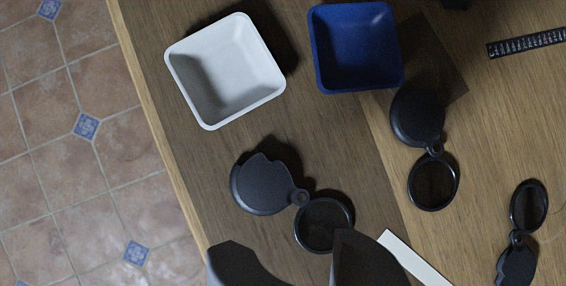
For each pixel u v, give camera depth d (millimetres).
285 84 340
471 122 373
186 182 352
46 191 1205
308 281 357
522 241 366
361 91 366
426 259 366
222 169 354
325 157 361
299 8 364
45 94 1213
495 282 367
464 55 375
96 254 1212
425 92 356
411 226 366
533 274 362
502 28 380
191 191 352
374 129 365
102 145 1224
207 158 354
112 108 1229
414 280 365
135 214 1225
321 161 361
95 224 1215
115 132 1228
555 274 378
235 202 354
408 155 367
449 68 373
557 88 383
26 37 1213
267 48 340
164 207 1233
